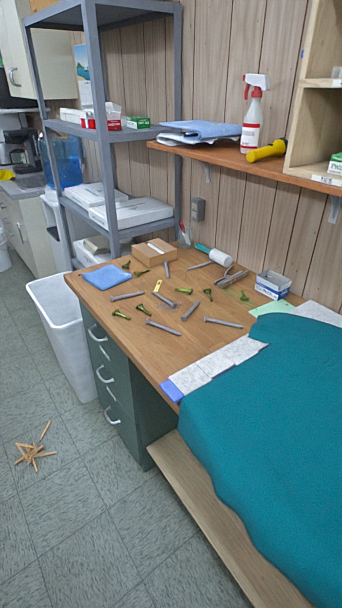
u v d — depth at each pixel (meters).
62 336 1.560
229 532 1.202
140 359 0.962
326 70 0.769
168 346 1.010
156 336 1.049
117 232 1.538
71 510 1.445
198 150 1.148
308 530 0.560
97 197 1.860
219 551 1.153
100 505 1.462
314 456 0.678
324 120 0.846
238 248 1.462
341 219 1.033
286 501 0.597
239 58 1.143
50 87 2.158
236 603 1.189
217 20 1.165
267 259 1.341
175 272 1.399
